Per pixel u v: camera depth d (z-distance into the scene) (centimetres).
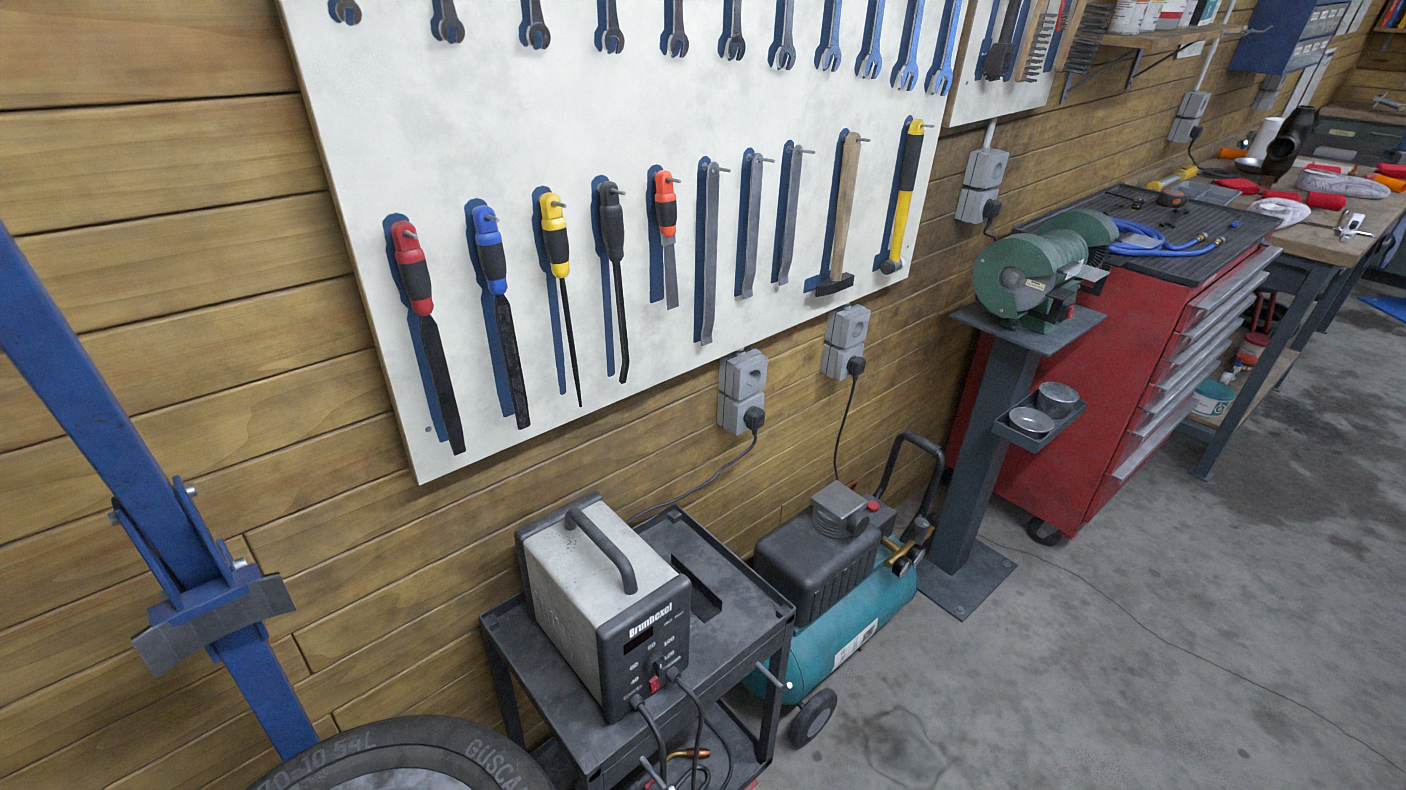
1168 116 232.0
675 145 91.1
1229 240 177.8
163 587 61.8
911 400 194.1
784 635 113.9
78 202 57.8
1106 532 217.7
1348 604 196.8
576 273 89.4
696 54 87.0
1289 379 303.2
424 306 73.5
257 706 78.4
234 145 63.0
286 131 65.2
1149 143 231.2
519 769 71.4
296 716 82.7
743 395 125.7
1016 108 149.5
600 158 84.2
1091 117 190.0
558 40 74.2
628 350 96.0
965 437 177.1
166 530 60.2
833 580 138.2
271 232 68.1
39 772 76.7
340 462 83.8
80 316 61.3
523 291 85.1
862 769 151.7
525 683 99.2
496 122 73.5
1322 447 260.7
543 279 86.3
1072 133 186.3
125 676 78.1
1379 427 273.4
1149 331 162.6
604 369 100.5
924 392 197.9
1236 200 231.7
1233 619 190.5
